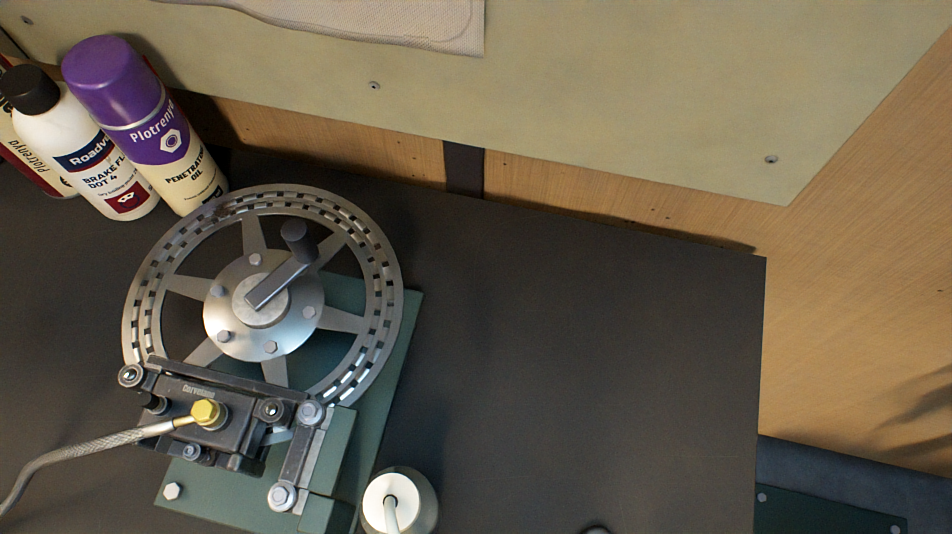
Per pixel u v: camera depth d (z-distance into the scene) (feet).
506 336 2.019
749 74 1.361
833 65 1.287
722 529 1.775
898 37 1.194
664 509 1.799
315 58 1.661
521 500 1.813
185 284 1.798
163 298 1.781
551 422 1.904
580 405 1.925
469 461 1.860
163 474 1.854
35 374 1.984
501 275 2.108
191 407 1.525
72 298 2.091
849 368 2.980
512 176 2.182
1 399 1.952
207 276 2.118
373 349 1.712
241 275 1.808
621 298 2.069
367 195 2.243
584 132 1.671
